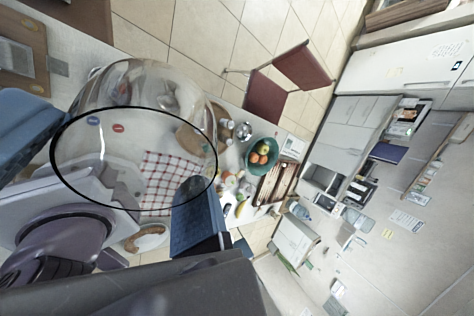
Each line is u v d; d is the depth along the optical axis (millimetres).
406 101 1625
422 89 1483
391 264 1962
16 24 243
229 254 62
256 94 894
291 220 2963
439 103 1611
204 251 72
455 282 1558
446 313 1591
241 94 1321
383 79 1723
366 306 2128
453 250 1592
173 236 85
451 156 1658
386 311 1959
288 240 2890
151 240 595
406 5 1479
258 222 2637
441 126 1734
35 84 277
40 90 283
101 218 287
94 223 270
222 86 1186
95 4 421
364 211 2249
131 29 767
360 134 1933
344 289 2355
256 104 926
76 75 309
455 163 1632
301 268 2996
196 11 892
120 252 542
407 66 1569
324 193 2422
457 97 1426
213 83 1133
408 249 1853
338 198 2055
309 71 710
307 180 2732
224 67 1132
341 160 2090
